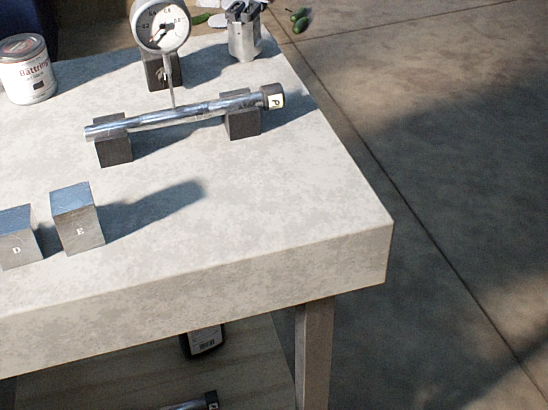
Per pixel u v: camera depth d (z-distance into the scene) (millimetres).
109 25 2938
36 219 557
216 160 644
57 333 530
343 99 2210
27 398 1111
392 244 1608
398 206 1725
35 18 2342
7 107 775
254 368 1121
